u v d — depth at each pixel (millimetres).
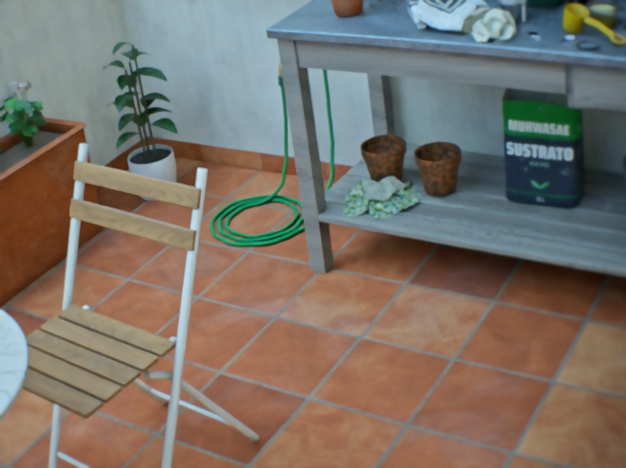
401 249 3389
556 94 2956
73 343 2370
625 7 2688
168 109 4274
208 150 4237
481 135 3432
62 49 3925
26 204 3514
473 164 3371
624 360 2640
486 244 2905
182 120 4255
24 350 1907
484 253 3272
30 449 2761
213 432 2710
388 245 3427
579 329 2810
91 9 4024
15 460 2728
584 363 2668
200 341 3111
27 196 3512
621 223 2865
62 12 3894
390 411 2657
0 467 2708
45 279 3614
